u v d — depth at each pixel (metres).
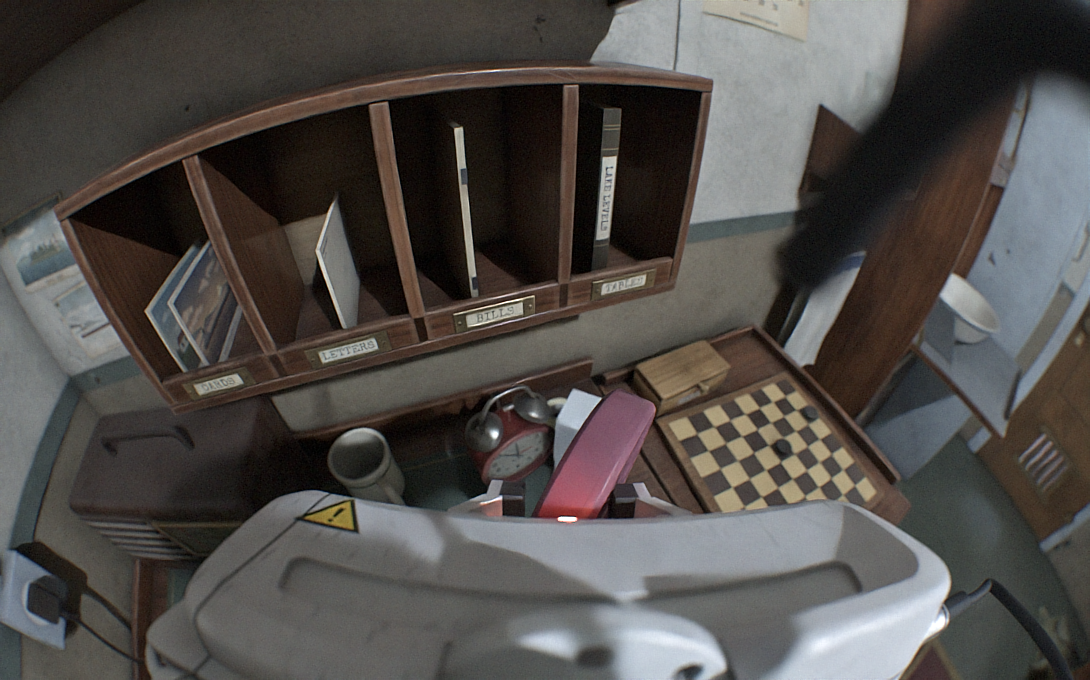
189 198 0.271
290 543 0.082
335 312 0.343
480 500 0.138
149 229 0.236
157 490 0.254
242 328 0.326
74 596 0.161
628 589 0.076
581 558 0.090
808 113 0.485
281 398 0.466
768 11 0.352
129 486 0.247
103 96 0.170
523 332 0.556
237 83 0.240
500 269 0.394
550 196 0.293
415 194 0.370
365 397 0.522
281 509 0.098
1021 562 0.575
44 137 0.145
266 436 0.353
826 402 0.574
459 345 0.527
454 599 0.075
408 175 0.355
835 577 0.067
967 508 0.915
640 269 0.350
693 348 0.638
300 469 0.421
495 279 0.380
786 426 0.544
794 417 0.556
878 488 0.431
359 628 0.058
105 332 0.293
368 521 0.101
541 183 0.303
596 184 0.307
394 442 0.556
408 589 0.076
